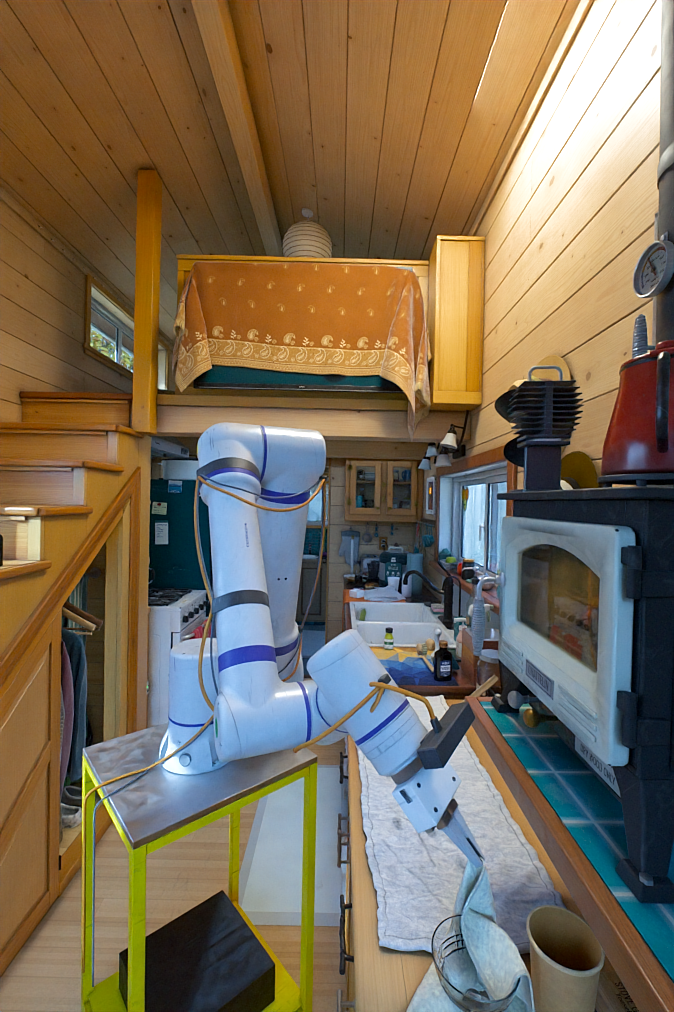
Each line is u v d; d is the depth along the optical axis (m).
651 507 0.445
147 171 2.179
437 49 1.500
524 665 0.672
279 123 2.040
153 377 2.220
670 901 0.413
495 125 1.704
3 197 2.078
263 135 2.146
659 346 0.516
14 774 1.442
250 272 2.182
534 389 0.748
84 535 1.810
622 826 0.516
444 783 0.630
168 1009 1.050
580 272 1.254
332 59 1.656
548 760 0.649
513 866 0.818
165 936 1.228
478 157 1.871
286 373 2.196
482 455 2.038
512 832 0.900
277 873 1.812
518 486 1.664
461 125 1.751
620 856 0.471
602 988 0.573
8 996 1.342
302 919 1.164
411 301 2.175
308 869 1.150
